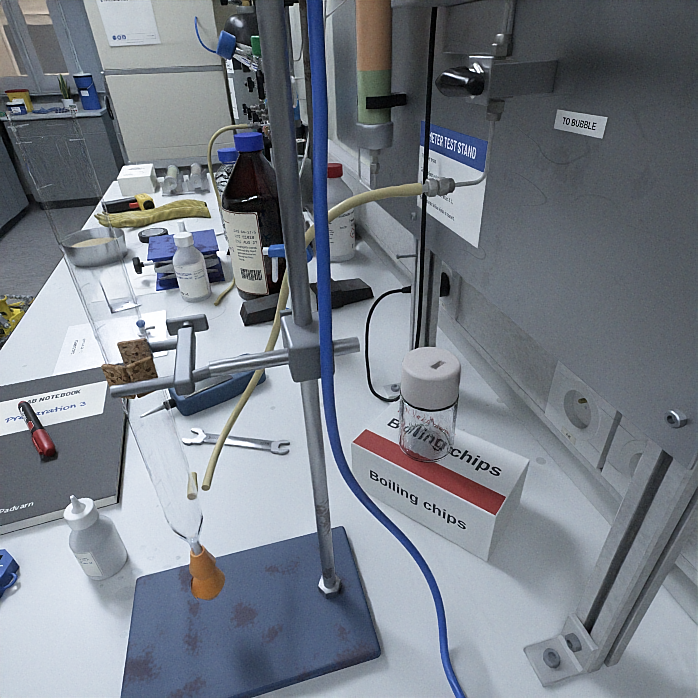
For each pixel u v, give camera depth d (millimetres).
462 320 690
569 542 491
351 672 397
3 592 468
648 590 333
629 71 250
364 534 506
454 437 525
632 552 315
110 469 581
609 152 271
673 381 256
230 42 1075
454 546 491
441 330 854
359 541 499
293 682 384
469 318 668
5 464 595
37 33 4624
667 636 413
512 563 473
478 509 446
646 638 412
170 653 401
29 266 3752
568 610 433
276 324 398
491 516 439
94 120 4742
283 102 215
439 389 439
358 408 682
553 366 499
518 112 345
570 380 469
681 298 242
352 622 416
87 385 730
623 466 420
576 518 514
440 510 482
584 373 323
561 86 299
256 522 524
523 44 328
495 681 388
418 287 609
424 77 483
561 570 465
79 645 424
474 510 450
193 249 980
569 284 322
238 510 539
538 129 327
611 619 348
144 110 2187
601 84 269
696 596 414
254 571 459
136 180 1726
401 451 510
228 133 2322
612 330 291
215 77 2189
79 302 1008
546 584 454
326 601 432
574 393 484
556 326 343
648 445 285
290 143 225
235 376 708
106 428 645
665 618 426
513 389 585
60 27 4642
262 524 522
